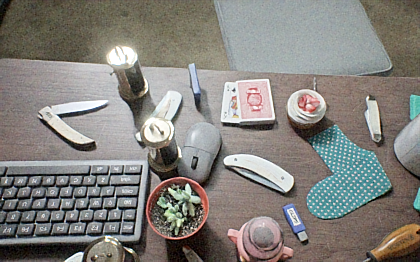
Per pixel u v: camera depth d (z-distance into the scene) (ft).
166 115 2.142
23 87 2.300
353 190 1.937
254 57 3.547
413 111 2.120
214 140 1.981
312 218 1.879
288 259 1.786
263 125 2.143
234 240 1.775
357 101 2.212
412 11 5.817
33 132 2.146
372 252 1.729
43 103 2.241
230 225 1.867
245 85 2.218
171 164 1.982
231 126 2.144
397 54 5.422
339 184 1.954
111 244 1.514
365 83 2.274
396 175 1.984
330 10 3.769
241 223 1.871
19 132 2.148
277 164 2.023
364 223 1.864
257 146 2.078
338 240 1.826
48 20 5.861
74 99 2.252
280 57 3.549
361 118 2.155
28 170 1.962
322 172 1.997
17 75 2.345
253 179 1.983
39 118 2.191
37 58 5.497
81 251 1.822
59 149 2.091
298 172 1.999
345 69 3.447
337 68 3.443
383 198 1.925
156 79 2.317
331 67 3.443
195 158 1.927
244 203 1.920
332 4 3.820
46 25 5.811
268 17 3.782
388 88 2.253
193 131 1.998
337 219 1.875
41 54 5.533
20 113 2.210
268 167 1.973
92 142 2.074
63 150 2.087
